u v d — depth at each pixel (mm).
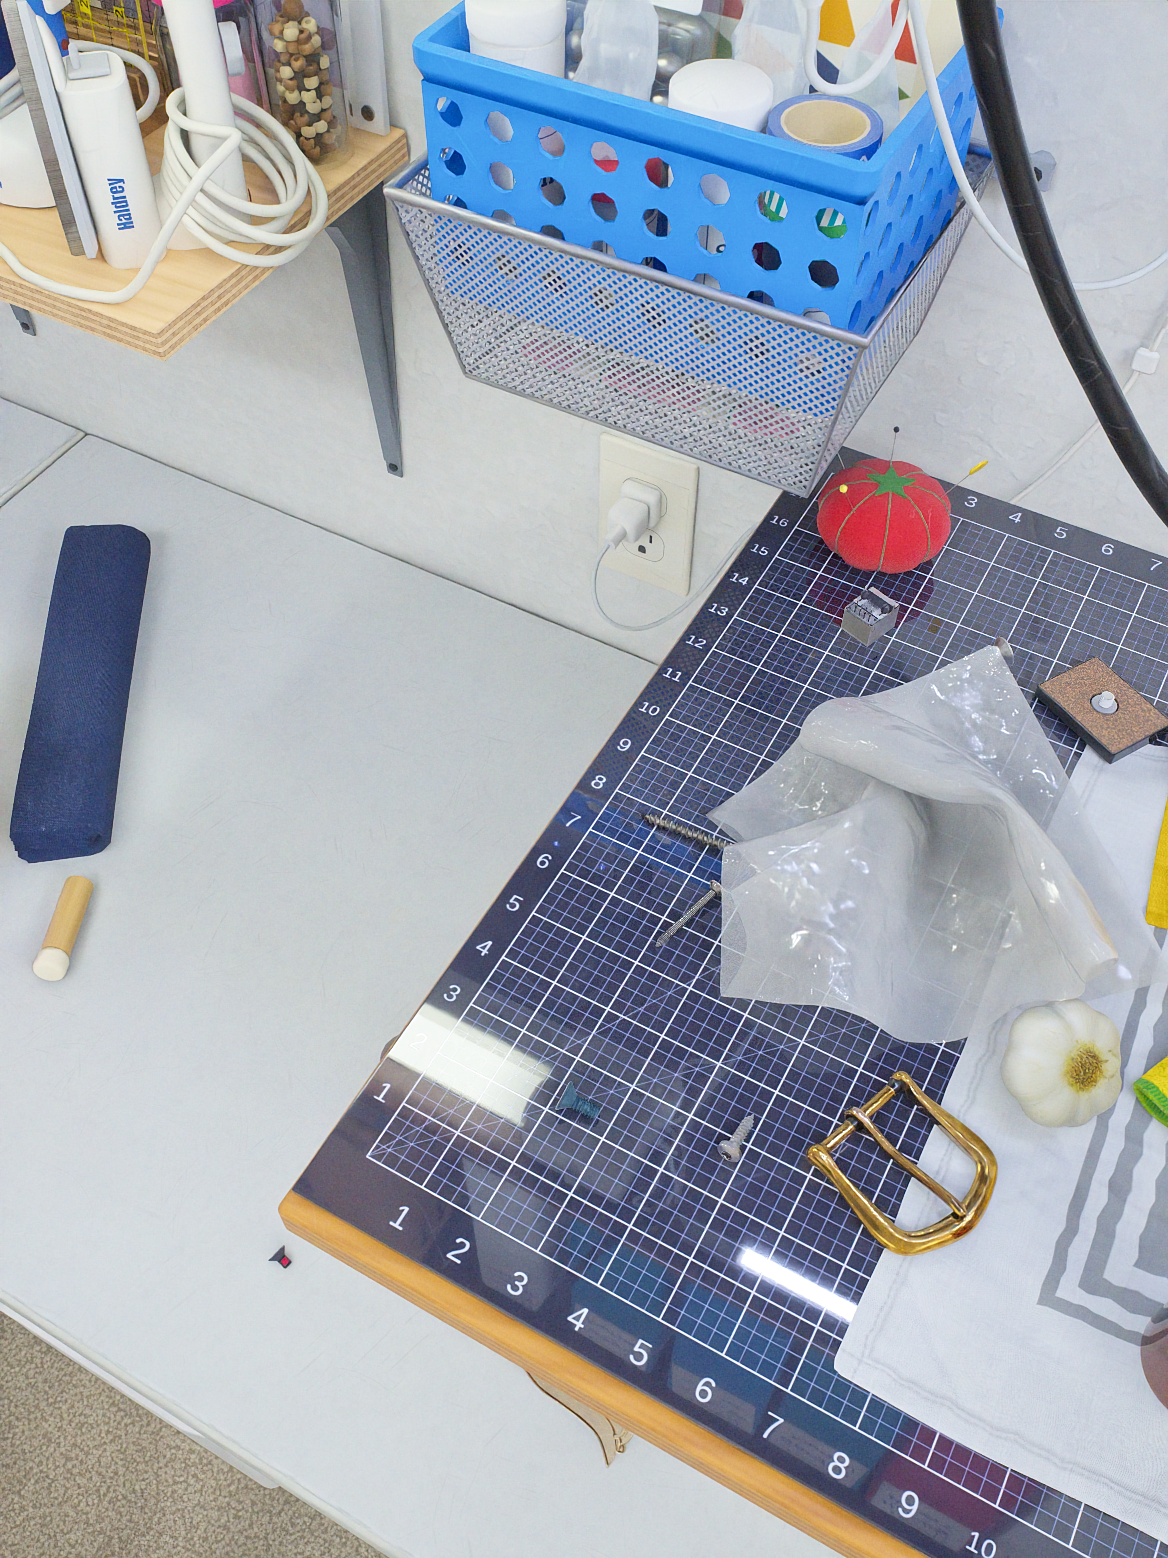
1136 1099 563
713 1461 489
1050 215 669
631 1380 500
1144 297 675
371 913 910
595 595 890
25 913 909
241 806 962
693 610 992
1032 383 737
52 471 1170
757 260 648
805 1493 482
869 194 529
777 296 581
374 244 891
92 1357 748
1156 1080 557
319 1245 548
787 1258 526
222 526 1129
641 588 1003
